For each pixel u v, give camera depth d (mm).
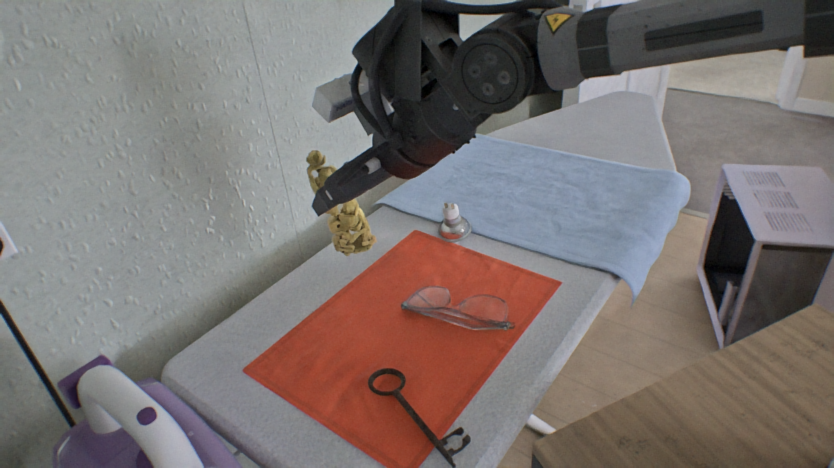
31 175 551
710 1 314
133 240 656
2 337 570
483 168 977
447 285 721
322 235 923
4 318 526
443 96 451
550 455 520
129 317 680
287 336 663
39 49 526
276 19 732
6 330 572
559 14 369
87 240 613
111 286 650
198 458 459
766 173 1735
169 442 427
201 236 731
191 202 705
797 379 572
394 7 408
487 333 644
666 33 330
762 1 298
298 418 565
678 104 3323
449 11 400
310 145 844
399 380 596
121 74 593
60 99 553
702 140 2914
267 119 765
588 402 1605
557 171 949
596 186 899
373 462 518
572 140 1048
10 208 544
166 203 677
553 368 601
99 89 579
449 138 449
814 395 554
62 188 577
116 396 444
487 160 1001
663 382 580
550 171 951
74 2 539
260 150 770
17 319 577
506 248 780
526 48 376
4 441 601
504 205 871
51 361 618
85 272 621
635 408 556
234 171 745
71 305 618
